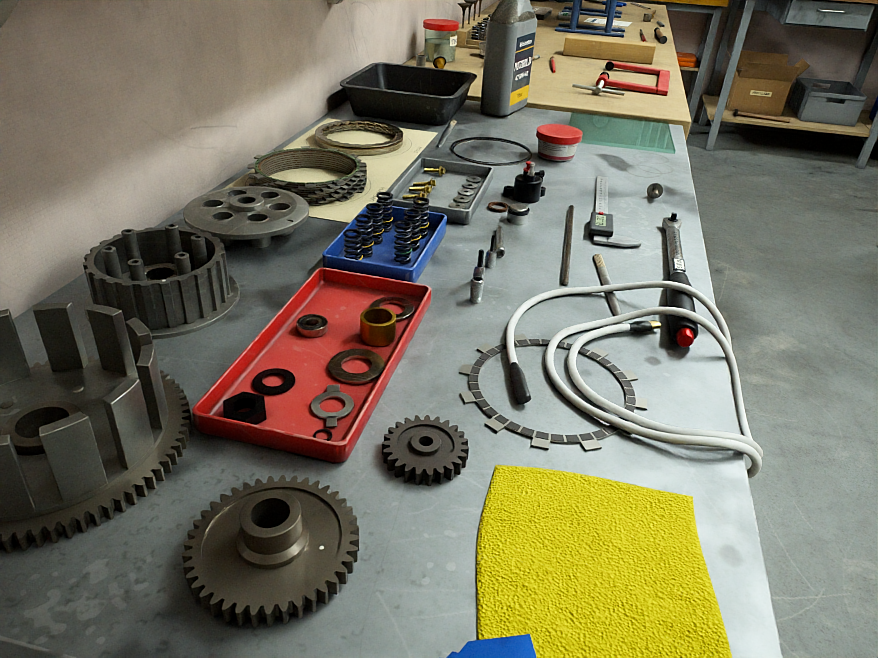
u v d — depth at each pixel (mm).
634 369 594
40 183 611
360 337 604
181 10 762
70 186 647
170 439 473
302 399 530
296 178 932
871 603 1470
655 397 562
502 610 385
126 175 721
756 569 421
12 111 570
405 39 1584
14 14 556
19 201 592
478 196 867
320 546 402
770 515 1665
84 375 522
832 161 4091
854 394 2107
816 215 3345
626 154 1105
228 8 851
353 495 453
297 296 635
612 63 1630
